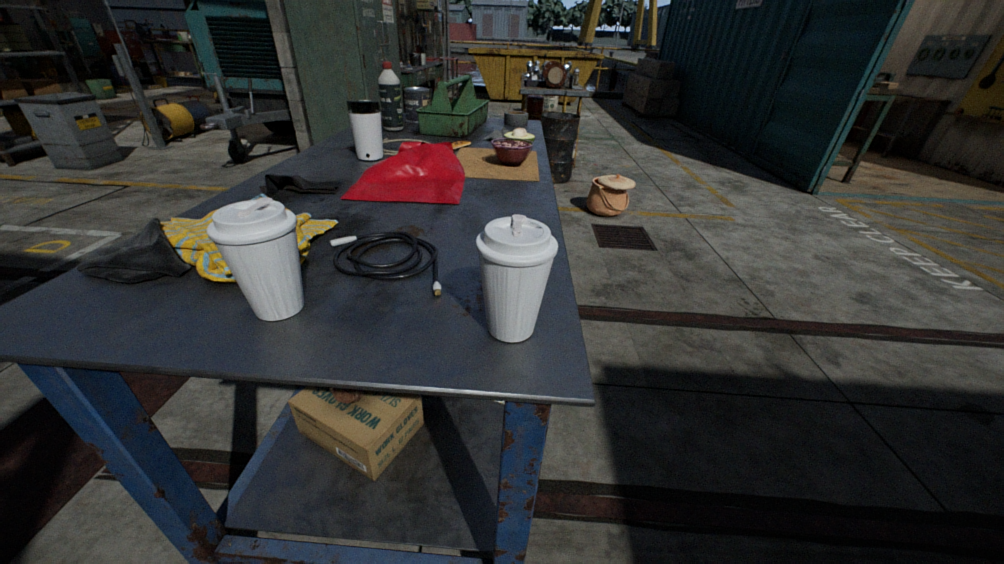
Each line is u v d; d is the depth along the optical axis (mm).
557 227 810
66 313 518
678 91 6949
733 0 5511
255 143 4654
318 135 3218
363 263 636
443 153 1109
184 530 751
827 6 3655
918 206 3571
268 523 872
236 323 513
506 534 674
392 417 970
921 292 2285
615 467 1280
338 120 3142
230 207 476
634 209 3257
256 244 447
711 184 3913
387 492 940
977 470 1317
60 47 3941
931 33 5052
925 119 5069
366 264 635
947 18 4884
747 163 4665
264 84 3974
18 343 468
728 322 1967
